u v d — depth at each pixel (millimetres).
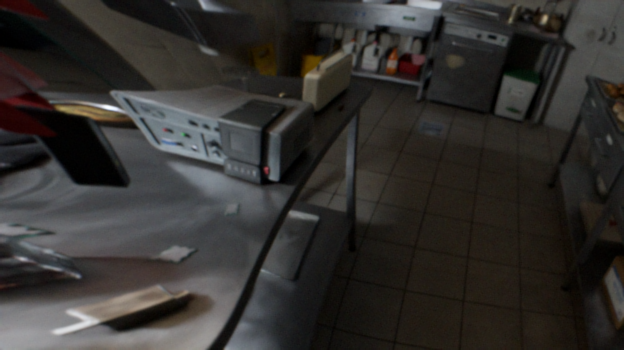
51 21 1350
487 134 3119
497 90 3782
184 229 537
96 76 1895
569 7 3185
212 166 676
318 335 1352
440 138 2824
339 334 1408
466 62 2937
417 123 2876
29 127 400
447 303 1768
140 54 1460
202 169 657
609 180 1715
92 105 680
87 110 667
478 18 2692
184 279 474
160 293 428
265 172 710
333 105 1088
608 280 1835
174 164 639
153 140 627
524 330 1818
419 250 1943
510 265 2112
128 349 396
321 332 1370
